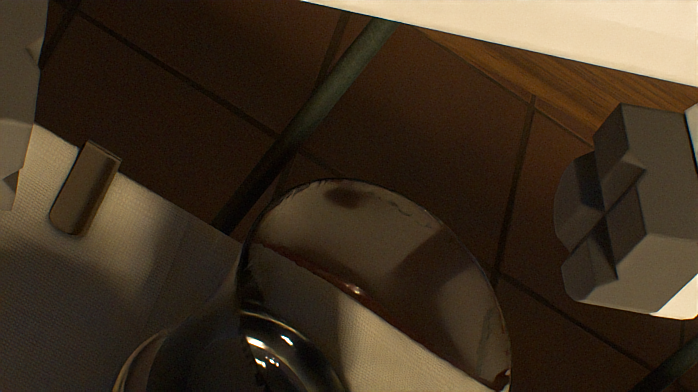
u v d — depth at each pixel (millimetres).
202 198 1455
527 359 1602
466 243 1641
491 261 1650
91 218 453
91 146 467
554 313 1666
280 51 1628
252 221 1477
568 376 1626
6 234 435
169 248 467
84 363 427
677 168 144
